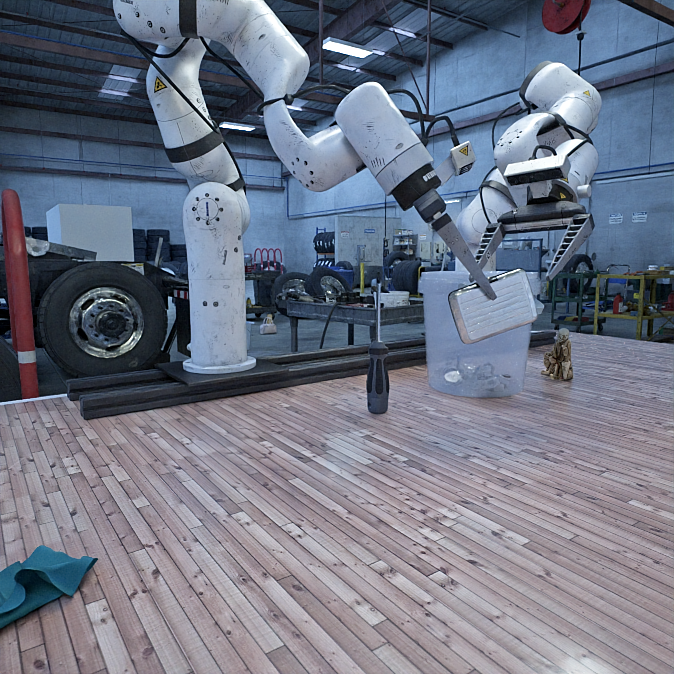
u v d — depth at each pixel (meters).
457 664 0.297
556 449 0.627
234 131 26.207
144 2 0.729
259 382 0.904
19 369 1.965
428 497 0.504
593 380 0.974
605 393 0.881
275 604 0.349
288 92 0.748
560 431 0.691
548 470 0.566
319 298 3.850
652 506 0.484
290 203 28.039
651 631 0.323
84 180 23.261
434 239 19.327
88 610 0.344
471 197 17.721
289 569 0.388
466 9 15.717
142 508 0.484
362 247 19.895
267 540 0.428
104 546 0.420
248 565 0.394
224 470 0.569
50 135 22.198
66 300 4.276
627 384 0.942
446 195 18.659
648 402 0.826
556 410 0.785
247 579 0.377
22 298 1.925
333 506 0.486
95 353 4.460
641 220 13.220
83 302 4.382
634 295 12.085
